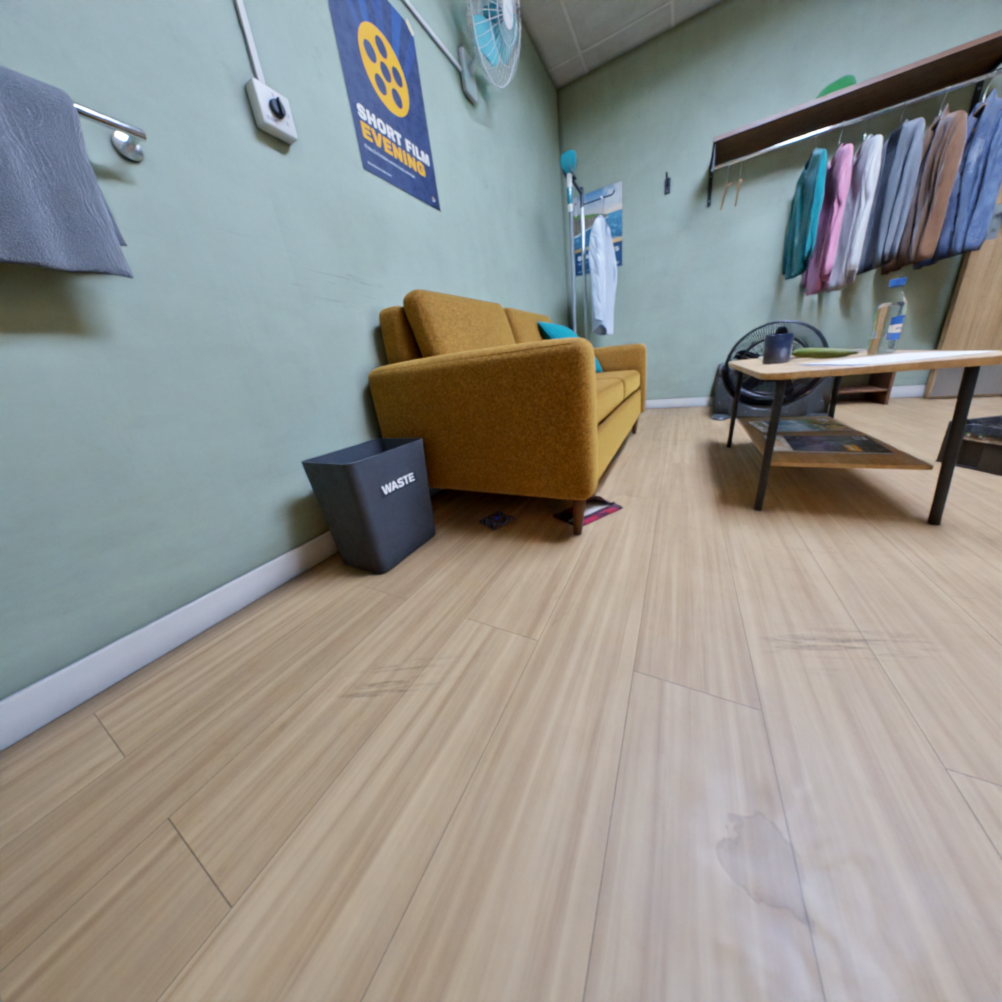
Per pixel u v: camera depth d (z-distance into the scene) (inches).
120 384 25.28
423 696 21.55
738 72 83.35
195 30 28.05
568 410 31.97
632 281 109.17
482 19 54.99
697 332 105.87
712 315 102.62
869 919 11.52
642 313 111.01
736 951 11.22
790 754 16.31
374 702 21.54
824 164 69.11
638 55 90.42
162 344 27.21
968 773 14.88
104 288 24.35
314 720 20.83
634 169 99.10
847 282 77.04
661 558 32.85
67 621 23.60
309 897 13.56
